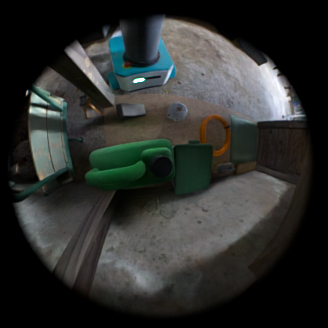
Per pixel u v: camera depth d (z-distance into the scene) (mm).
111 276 85
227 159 513
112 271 96
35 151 136
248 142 513
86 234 122
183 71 449
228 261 100
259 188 341
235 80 513
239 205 269
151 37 113
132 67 244
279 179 363
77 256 70
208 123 417
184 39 314
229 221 213
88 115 434
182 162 303
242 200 292
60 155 277
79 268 53
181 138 416
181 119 372
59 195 335
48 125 183
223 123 418
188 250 155
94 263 88
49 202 250
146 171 199
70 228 170
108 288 58
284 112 887
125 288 67
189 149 295
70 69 62
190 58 407
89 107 389
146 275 100
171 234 208
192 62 423
